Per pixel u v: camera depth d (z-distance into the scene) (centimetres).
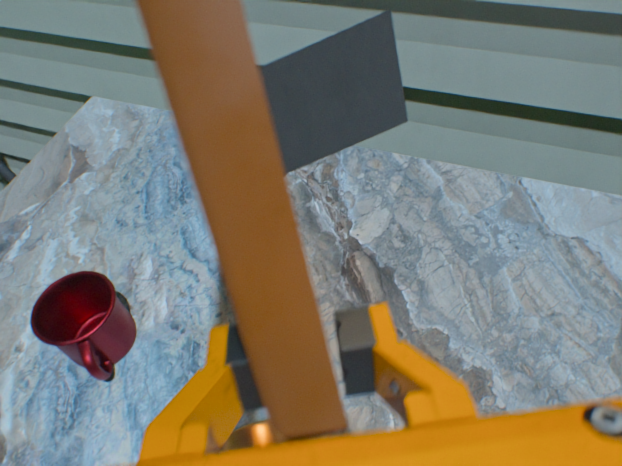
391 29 23.7
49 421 55.1
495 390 51.8
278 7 80.5
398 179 70.3
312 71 18.2
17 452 53.4
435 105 83.7
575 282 58.0
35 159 81.3
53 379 58.0
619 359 52.3
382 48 23.0
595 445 8.8
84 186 76.3
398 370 12.0
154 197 73.4
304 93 17.8
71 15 98.8
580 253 60.2
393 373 12.2
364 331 13.0
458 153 89.1
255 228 10.3
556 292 57.6
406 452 9.1
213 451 11.2
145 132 82.3
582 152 80.1
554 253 60.6
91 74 110.8
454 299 58.4
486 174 69.1
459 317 57.0
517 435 9.1
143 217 71.3
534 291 57.9
